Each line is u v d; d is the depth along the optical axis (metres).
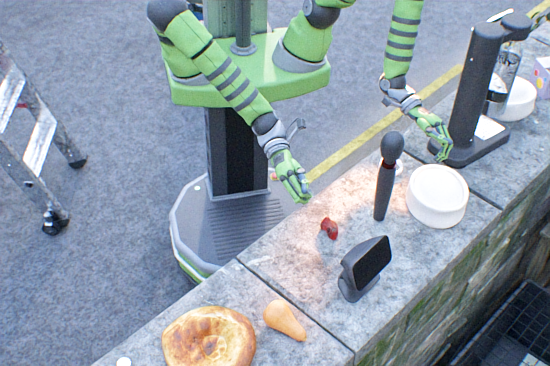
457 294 2.265
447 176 1.971
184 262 2.839
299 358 1.668
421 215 1.965
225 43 2.398
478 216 2.011
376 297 1.797
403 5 1.921
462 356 2.396
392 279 1.840
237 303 1.773
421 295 1.862
